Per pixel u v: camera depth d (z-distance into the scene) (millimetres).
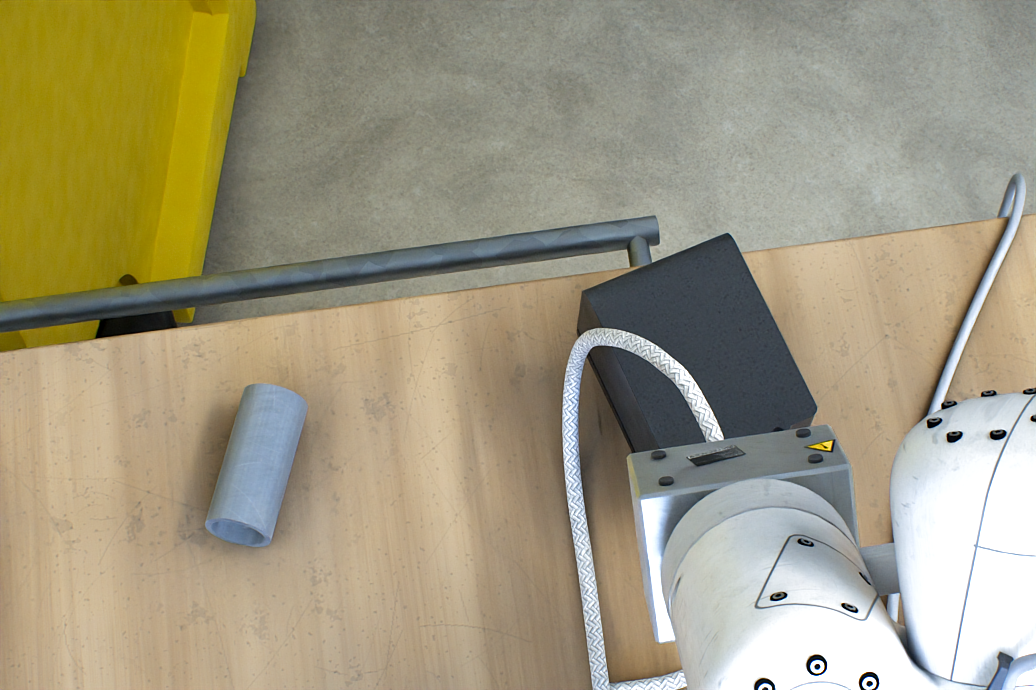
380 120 2150
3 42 1510
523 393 1117
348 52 2183
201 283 1193
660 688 1044
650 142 2137
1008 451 723
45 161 1634
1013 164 2124
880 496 1092
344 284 1200
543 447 1105
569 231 1205
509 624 1065
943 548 734
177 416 1113
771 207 2105
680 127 2144
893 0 2204
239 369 1124
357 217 2104
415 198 2112
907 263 1147
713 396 1032
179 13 2012
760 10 2201
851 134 2139
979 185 2114
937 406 1106
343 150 2136
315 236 2096
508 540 1084
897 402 1114
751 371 1036
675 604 823
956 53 2177
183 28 2033
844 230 2094
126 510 1092
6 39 1516
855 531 882
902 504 747
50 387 1121
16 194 1571
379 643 1062
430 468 1100
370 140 2140
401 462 1102
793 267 1147
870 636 741
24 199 1591
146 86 1915
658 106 2154
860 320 1133
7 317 1187
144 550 1083
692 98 2158
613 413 1090
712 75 2169
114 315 1193
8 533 1087
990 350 1126
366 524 1088
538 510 1090
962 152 2130
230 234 2097
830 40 2185
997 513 721
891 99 2156
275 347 1129
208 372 1124
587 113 2151
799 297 1139
